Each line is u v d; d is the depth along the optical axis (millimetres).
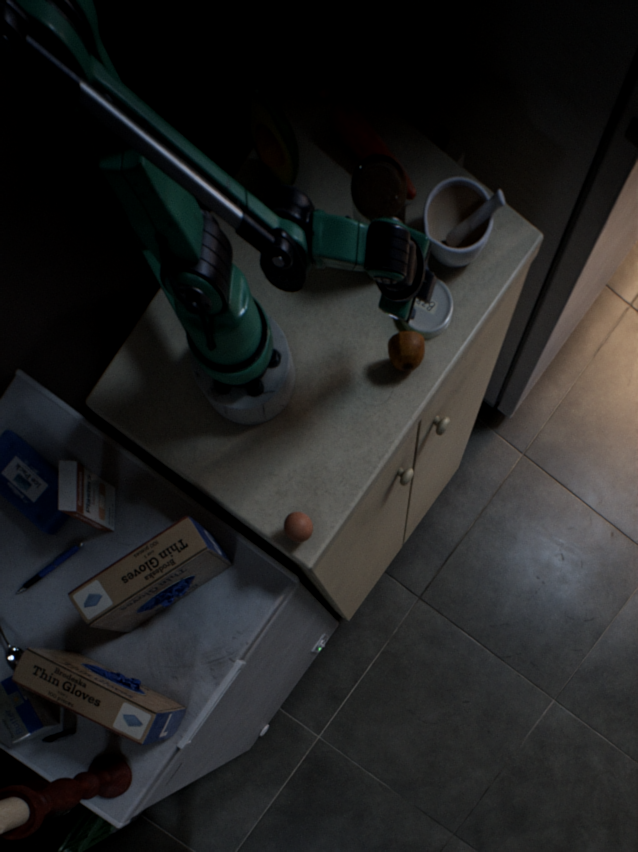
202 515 840
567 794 1767
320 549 771
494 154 928
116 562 727
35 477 801
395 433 759
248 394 706
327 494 764
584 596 1715
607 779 1766
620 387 1663
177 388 748
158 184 443
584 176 864
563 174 882
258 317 629
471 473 1676
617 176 832
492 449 1671
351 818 1760
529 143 874
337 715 1730
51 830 1361
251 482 761
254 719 1417
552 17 713
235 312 582
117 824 876
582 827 1778
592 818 1776
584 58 730
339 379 751
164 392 748
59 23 330
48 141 721
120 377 746
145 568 728
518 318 1229
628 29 675
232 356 631
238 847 1762
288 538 768
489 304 747
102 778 827
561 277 1058
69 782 736
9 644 837
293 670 1470
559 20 711
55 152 736
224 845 1759
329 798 1753
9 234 750
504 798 1764
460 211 718
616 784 1768
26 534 837
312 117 723
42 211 768
